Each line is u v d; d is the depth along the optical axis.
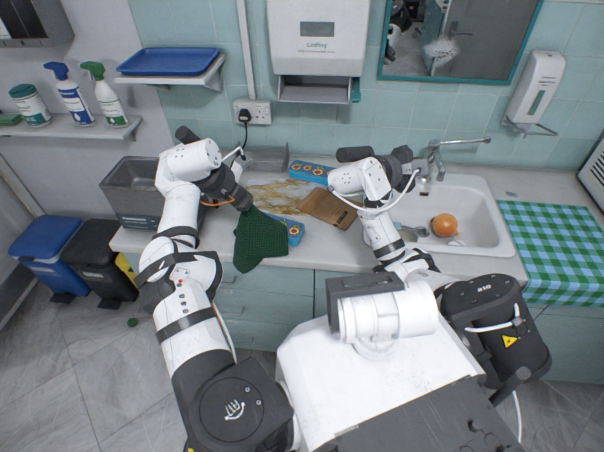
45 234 1.766
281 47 0.989
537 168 1.362
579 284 0.967
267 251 1.042
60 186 1.810
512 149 1.318
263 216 0.988
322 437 0.378
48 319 1.891
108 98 1.256
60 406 1.559
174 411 1.544
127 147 1.561
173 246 0.538
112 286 1.829
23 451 1.425
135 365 1.700
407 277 0.734
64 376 1.661
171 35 1.165
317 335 0.468
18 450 1.427
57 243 1.728
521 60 1.084
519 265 1.019
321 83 1.214
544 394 1.558
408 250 0.795
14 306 1.912
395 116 1.283
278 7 0.913
